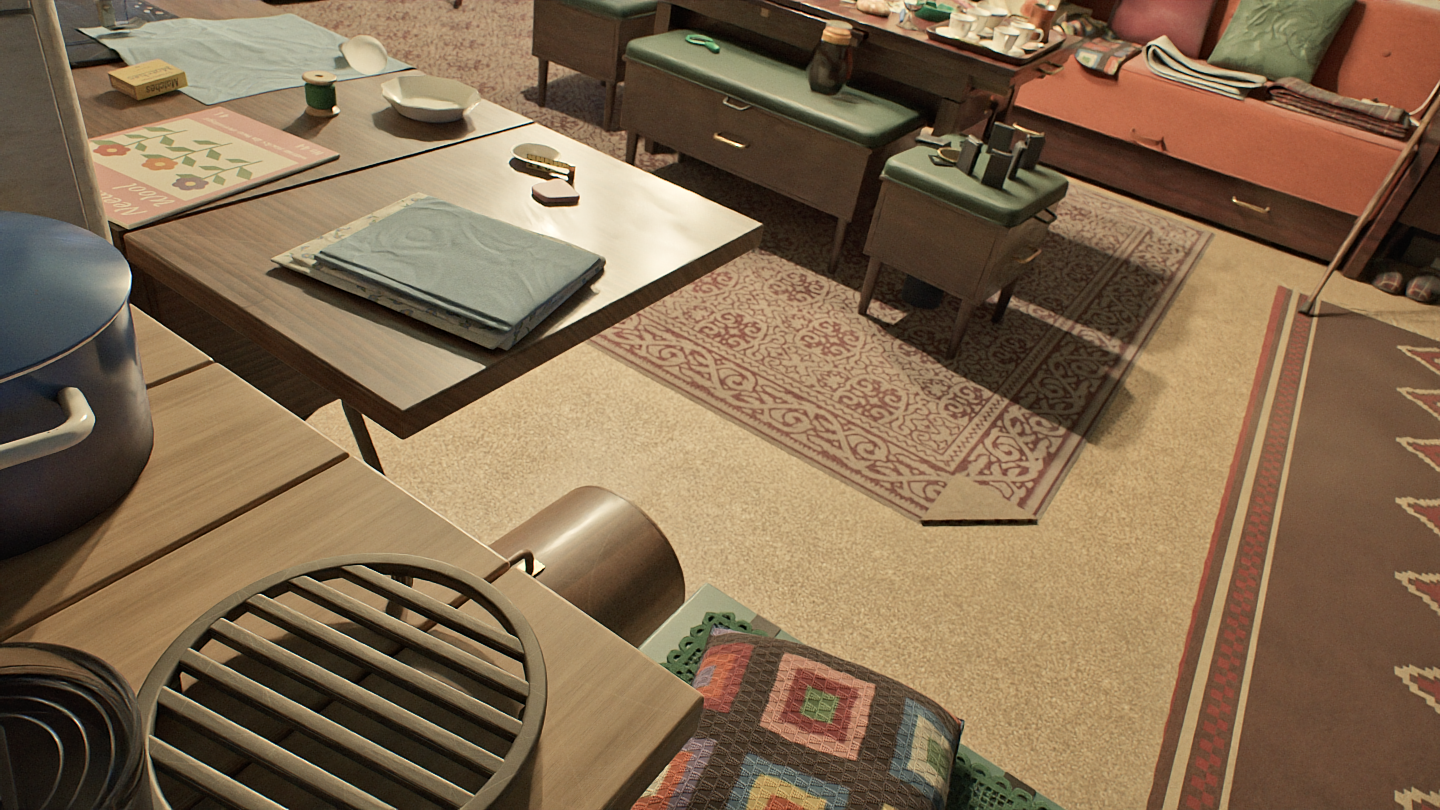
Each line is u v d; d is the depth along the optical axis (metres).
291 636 0.426
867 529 1.731
